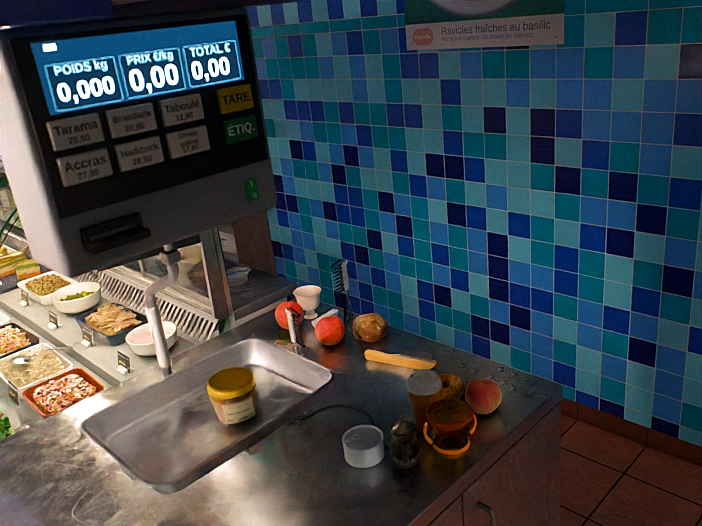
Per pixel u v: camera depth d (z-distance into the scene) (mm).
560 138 2461
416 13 2728
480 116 2678
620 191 2366
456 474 1285
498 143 2661
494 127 2649
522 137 2574
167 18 901
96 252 861
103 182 877
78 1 742
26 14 707
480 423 1428
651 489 2425
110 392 1711
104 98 856
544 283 2734
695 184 2175
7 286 2607
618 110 2272
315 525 1196
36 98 797
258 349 1303
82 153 844
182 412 1168
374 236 3379
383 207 3260
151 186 928
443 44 2685
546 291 2740
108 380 1890
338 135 3313
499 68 2543
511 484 1445
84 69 831
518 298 2856
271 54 3467
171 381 1203
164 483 924
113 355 1970
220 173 1010
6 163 885
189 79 938
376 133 3123
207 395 1212
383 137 3099
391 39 2868
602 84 2281
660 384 2513
